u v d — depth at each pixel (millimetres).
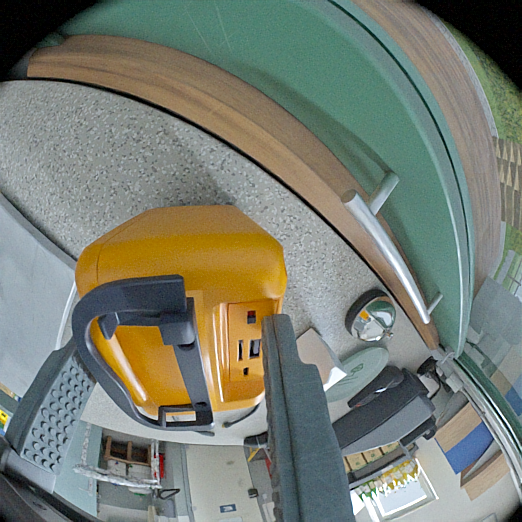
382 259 203
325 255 202
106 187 114
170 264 52
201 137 116
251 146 121
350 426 537
